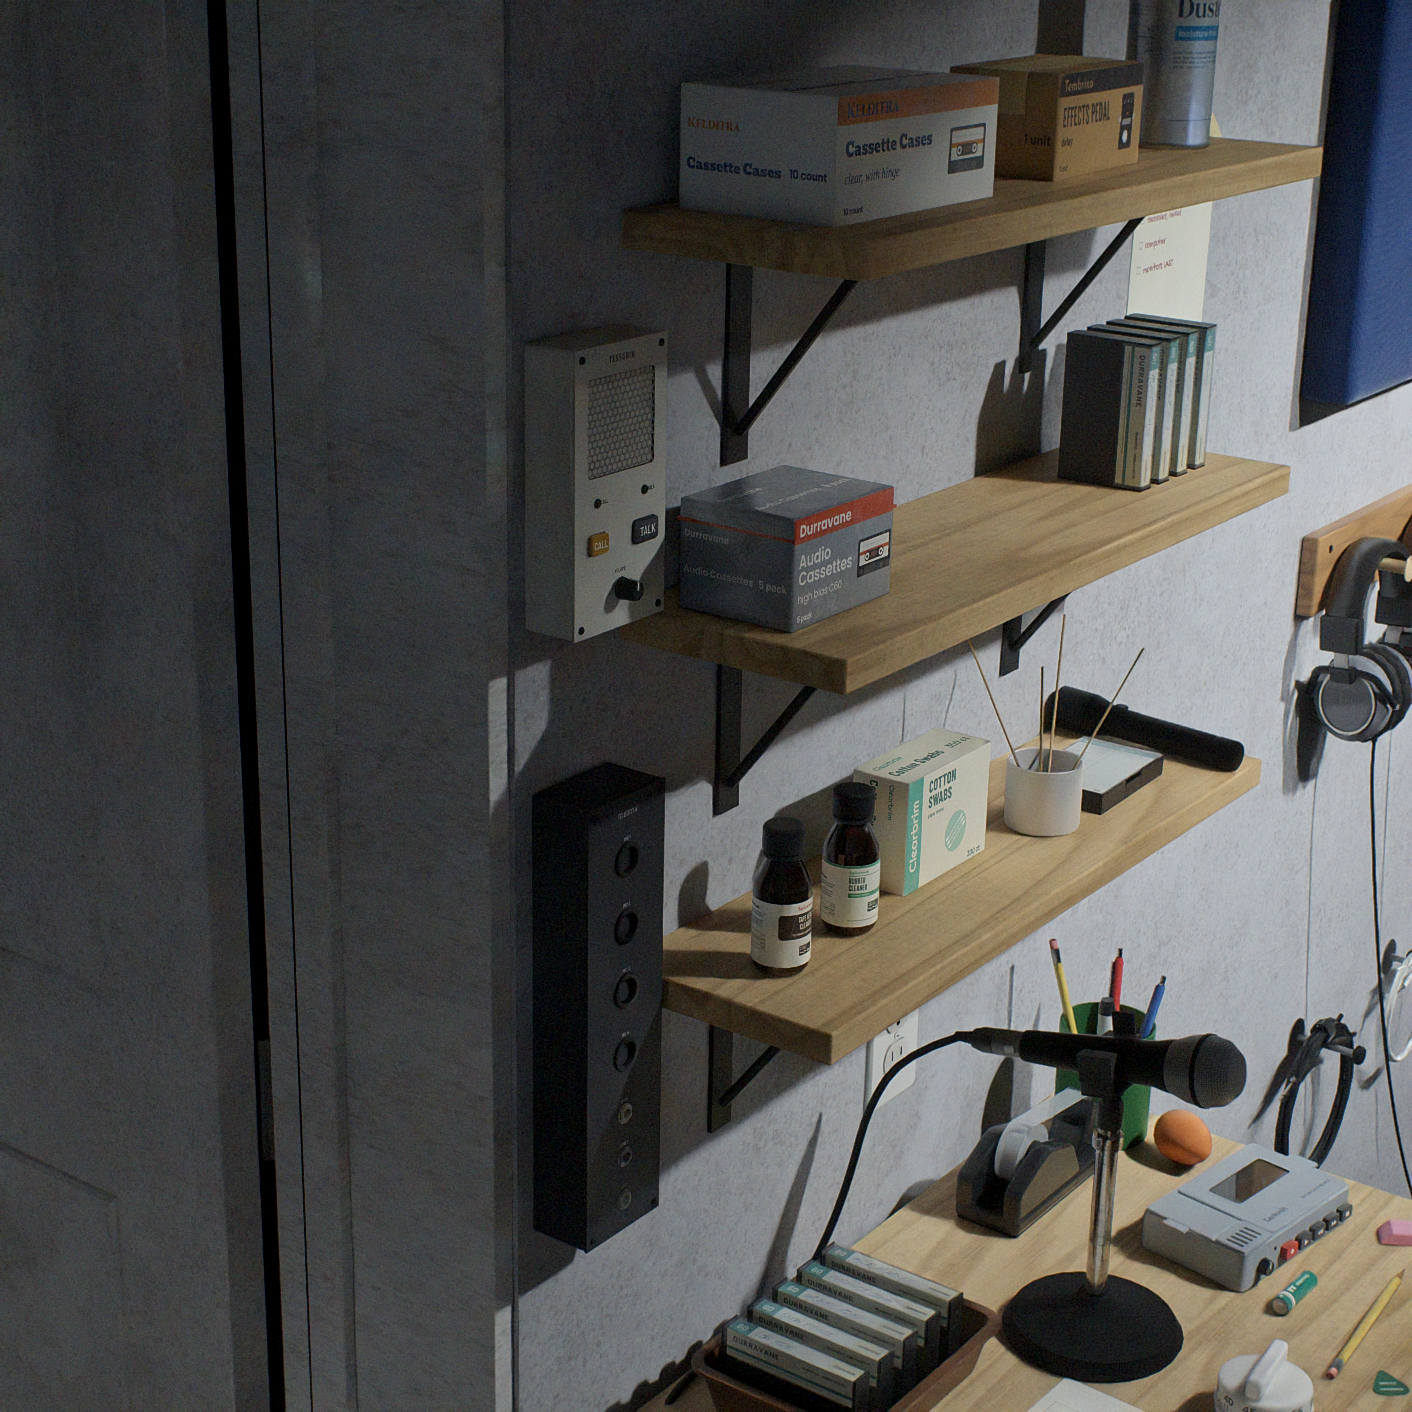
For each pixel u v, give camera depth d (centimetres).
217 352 151.1
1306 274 229.3
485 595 144.6
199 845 159.5
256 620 156.8
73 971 171.1
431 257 140.4
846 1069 190.6
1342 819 268.1
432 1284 163.3
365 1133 163.4
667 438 154.8
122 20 144.4
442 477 144.2
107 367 152.9
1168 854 232.0
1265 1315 186.0
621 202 146.2
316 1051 162.3
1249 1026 258.6
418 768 151.6
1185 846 234.8
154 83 144.1
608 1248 168.9
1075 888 176.6
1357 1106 293.1
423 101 137.7
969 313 181.4
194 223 147.4
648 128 146.7
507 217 138.8
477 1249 159.8
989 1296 187.6
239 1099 166.9
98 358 153.2
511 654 147.2
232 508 203.6
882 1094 195.1
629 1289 172.2
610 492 144.8
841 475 172.0
